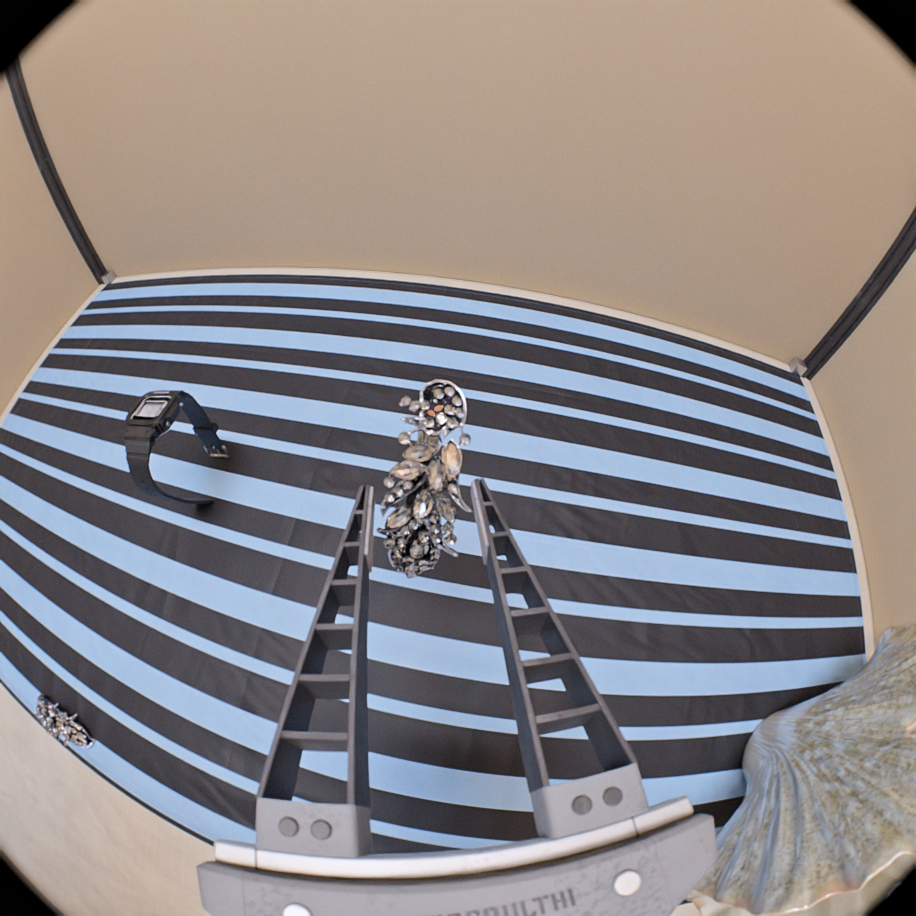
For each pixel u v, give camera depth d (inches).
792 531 11.65
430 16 7.33
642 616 10.18
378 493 11.75
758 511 12.02
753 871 3.37
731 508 12.04
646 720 8.67
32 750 5.77
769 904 2.29
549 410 13.65
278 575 10.28
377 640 9.62
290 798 2.76
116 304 16.74
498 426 13.19
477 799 7.64
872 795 2.74
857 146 6.40
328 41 8.09
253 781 7.33
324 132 11.49
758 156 8.92
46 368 14.23
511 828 7.23
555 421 13.42
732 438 13.61
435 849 6.86
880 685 5.27
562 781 7.89
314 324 15.44
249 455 12.16
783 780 5.26
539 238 14.77
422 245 16.01
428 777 7.90
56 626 8.33
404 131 11.41
